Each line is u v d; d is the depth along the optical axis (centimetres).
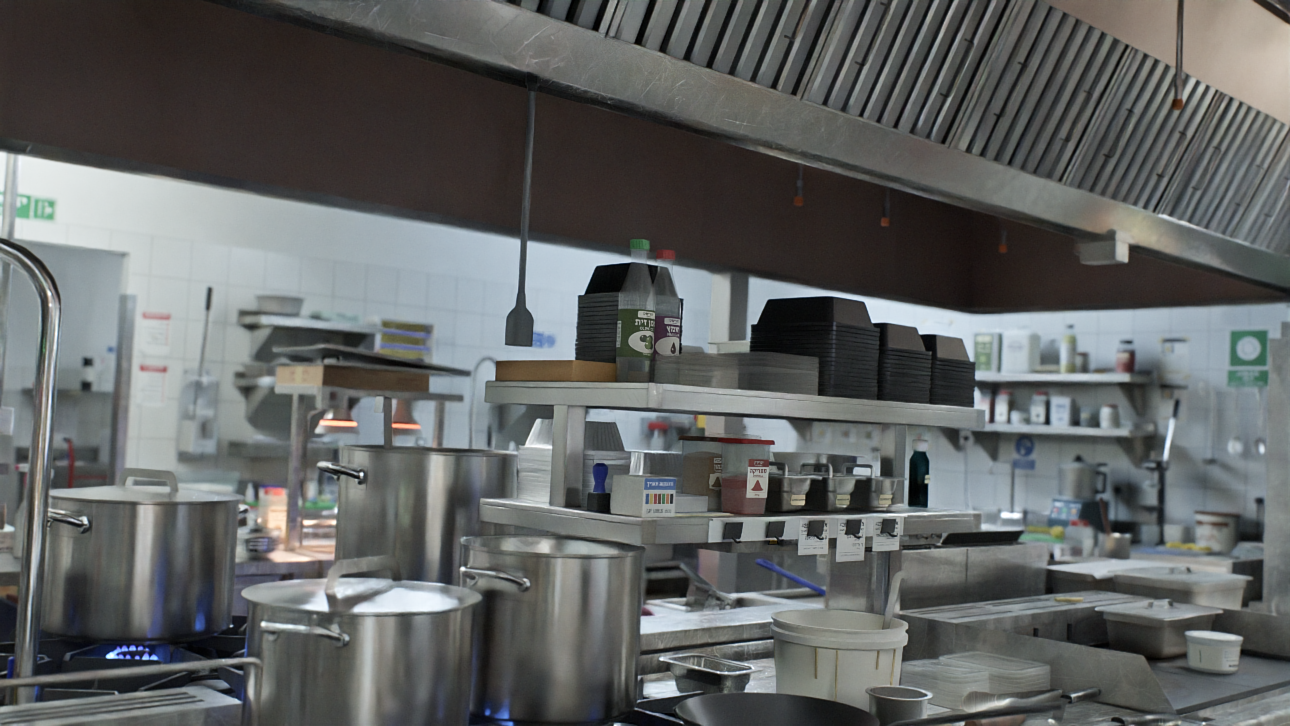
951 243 566.5
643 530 193.2
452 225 379.6
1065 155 306.1
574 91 220.3
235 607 386.1
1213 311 640.8
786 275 490.1
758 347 238.7
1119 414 655.4
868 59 245.6
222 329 646.3
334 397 419.8
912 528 240.5
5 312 373.3
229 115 337.1
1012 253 563.4
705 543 217.6
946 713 220.8
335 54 358.5
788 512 223.4
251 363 639.5
